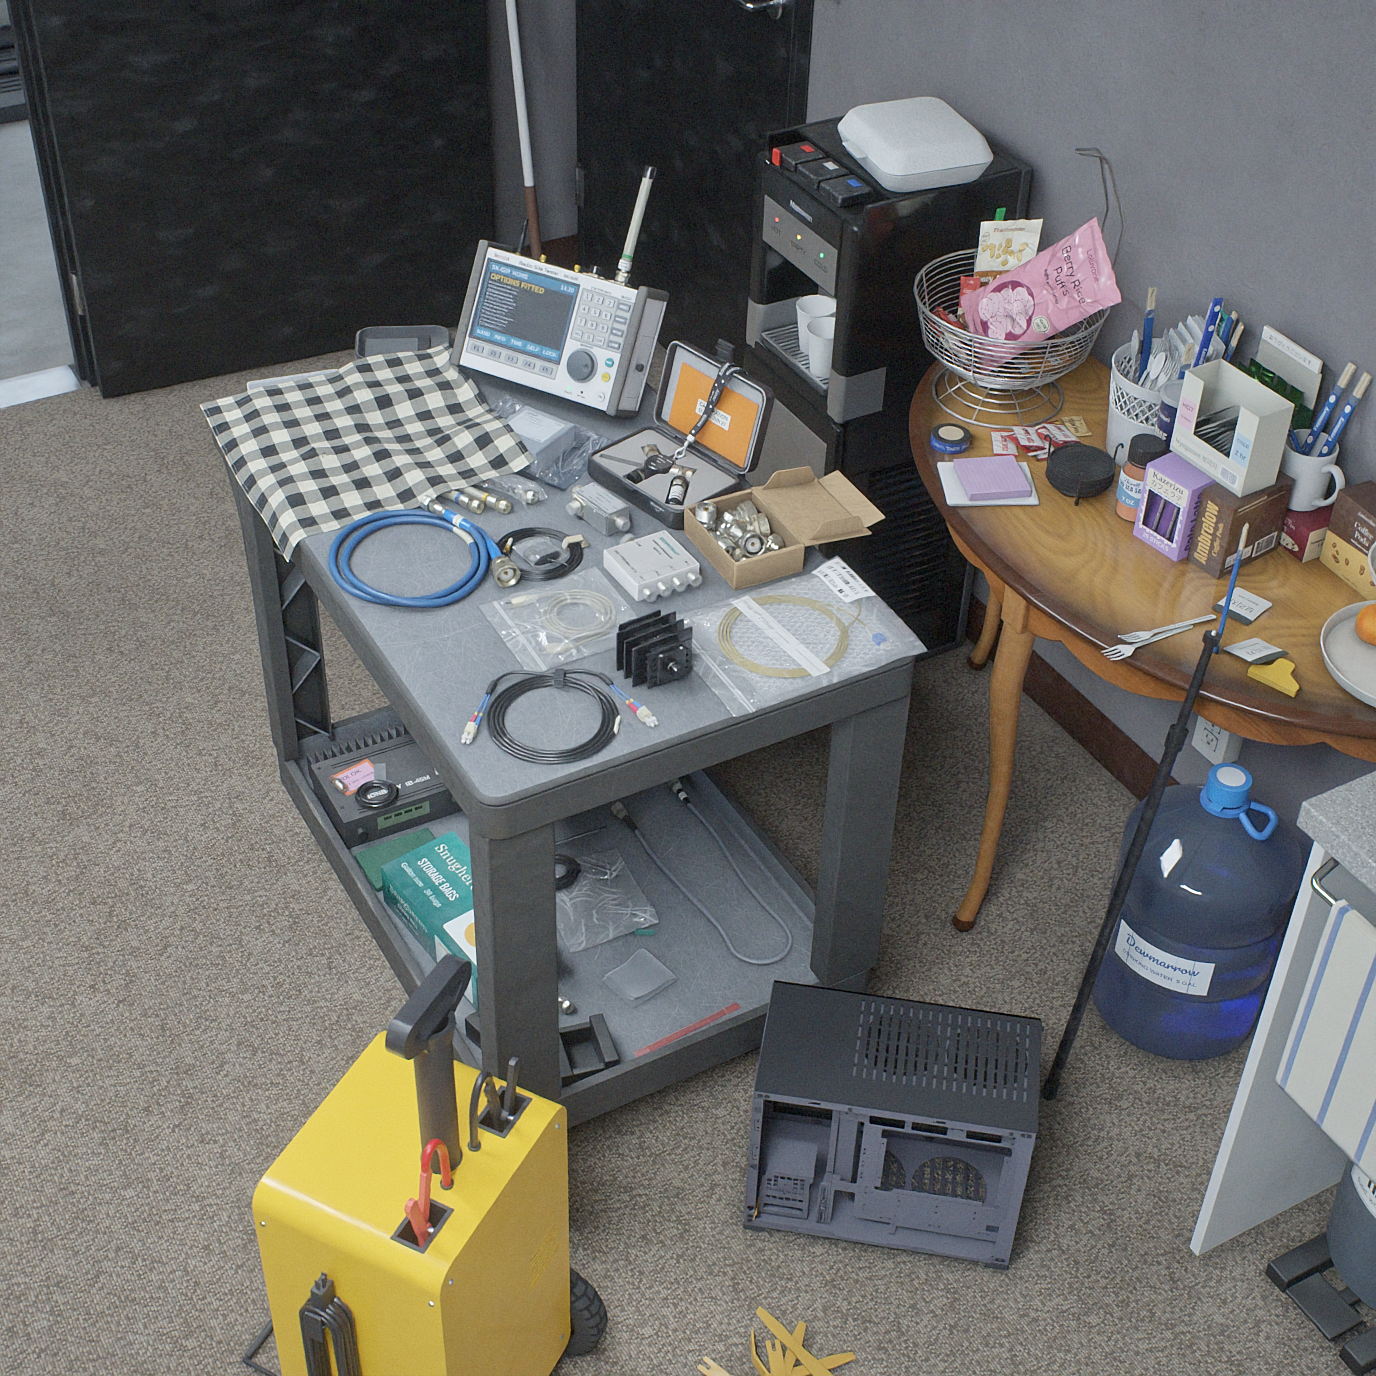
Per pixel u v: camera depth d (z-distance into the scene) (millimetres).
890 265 3323
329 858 3251
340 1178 2293
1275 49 2842
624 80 4633
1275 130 2887
